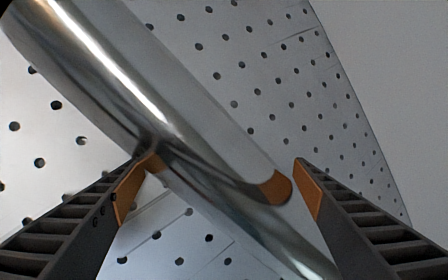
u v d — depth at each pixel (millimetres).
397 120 252
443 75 196
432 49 190
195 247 169
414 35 194
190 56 174
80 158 136
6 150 116
